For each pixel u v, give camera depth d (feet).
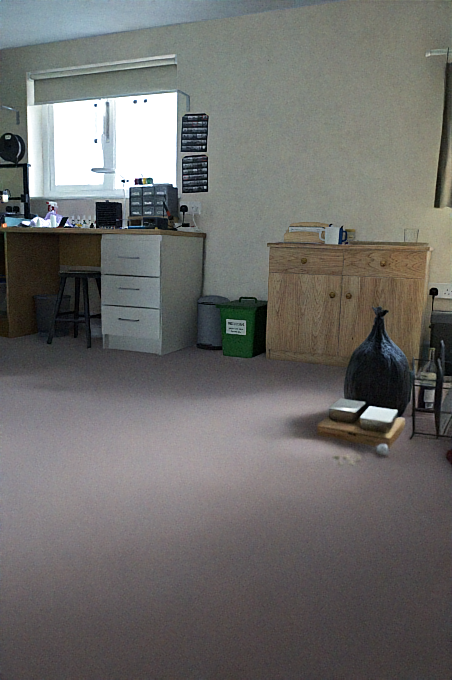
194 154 12.424
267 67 11.530
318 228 11.151
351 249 10.063
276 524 4.422
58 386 8.520
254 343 11.120
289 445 6.216
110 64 13.107
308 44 11.150
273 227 11.945
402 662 2.968
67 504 4.659
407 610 3.402
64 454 5.768
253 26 11.527
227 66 11.857
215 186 12.333
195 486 5.081
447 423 6.378
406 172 10.764
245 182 12.052
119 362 10.389
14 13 11.869
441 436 6.378
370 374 7.126
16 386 8.447
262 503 4.779
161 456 5.788
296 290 10.565
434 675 2.883
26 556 3.875
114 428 6.634
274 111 11.598
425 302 10.459
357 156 11.076
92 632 3.133
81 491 4.911
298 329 10.654
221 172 12.234
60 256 13.959
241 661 2.940
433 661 2.982
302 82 11.296
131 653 2.979
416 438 6.578
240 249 12.306
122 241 11.071
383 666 2.934
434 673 2.897
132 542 4.093
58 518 4.419
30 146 14.223
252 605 3.404
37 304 13.219
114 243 11.149
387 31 10.556
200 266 12.476
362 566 3.866
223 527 4.348
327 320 10.411
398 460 5.859
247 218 12.145
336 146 11.207
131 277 11.103
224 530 4.302
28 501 4.695
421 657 3.009
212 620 3.258
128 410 7.372
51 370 9.569
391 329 9.980
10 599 3.402
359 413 6.757
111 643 3.050
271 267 10.696
